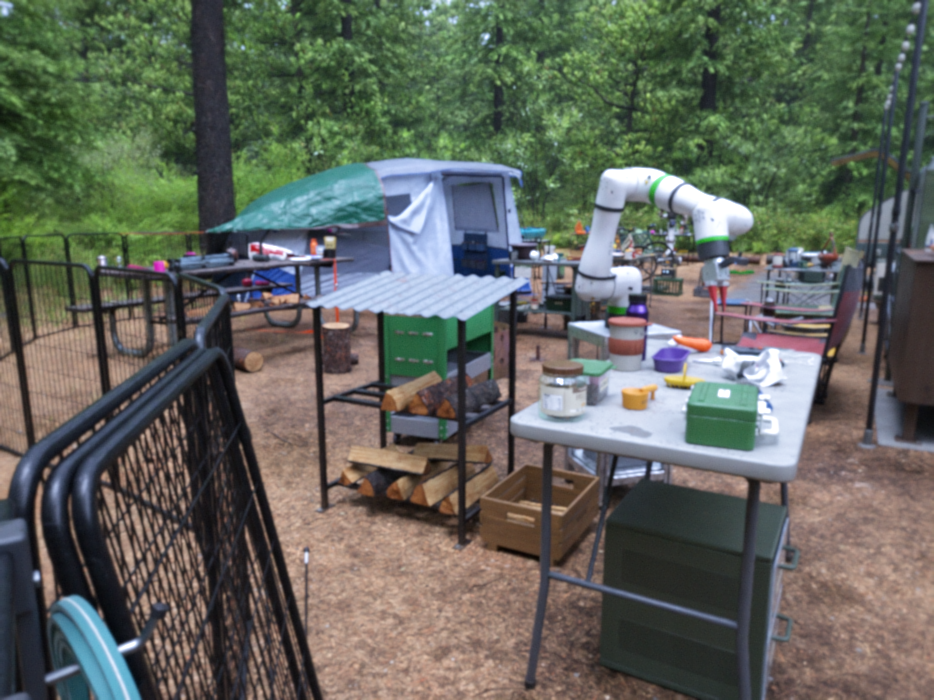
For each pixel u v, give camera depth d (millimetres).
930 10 20148
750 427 1356
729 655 1666
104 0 20133
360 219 8922
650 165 20258
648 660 1778
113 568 617
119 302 5991
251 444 1252
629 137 20450
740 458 1336
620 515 1792
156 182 15202
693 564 1672
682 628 1715
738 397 1432
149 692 637
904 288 4022
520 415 1612
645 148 22034
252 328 7326
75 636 458
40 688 456
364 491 2734
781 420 1577
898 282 4544
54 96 10882
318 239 8990
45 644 603
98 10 20427
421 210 9522
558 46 27384
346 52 19861
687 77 22361
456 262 12514
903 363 3592
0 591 380
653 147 21425
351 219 8888
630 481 2839
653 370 2080
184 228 14476
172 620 801
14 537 429
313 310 2674
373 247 9320
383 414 3134
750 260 16764
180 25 19086
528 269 6635
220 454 1074
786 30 25235
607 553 1784
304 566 2378
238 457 1236
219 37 12230
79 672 475
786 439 1444
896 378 3876
